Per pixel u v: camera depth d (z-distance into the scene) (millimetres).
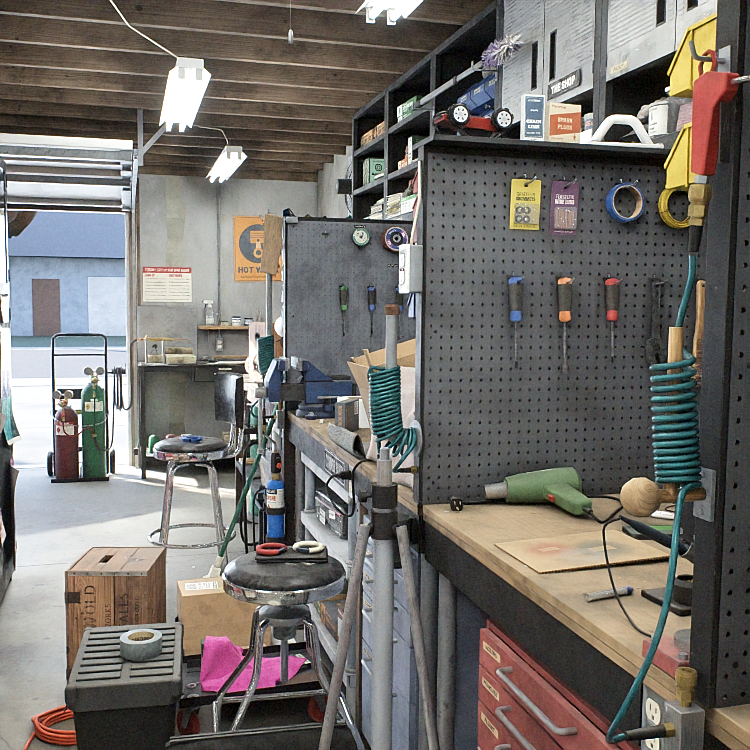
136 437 7341
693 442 997
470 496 2094
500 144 1979
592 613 1351
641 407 2199
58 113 5359
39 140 4944
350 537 2869
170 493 4139
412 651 2228
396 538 2097
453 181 2056
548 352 2117
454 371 2056
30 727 2917
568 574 1544
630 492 993
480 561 1729
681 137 1107
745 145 981
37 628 3791
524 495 2044
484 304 2061
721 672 1035
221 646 2969
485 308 2063
